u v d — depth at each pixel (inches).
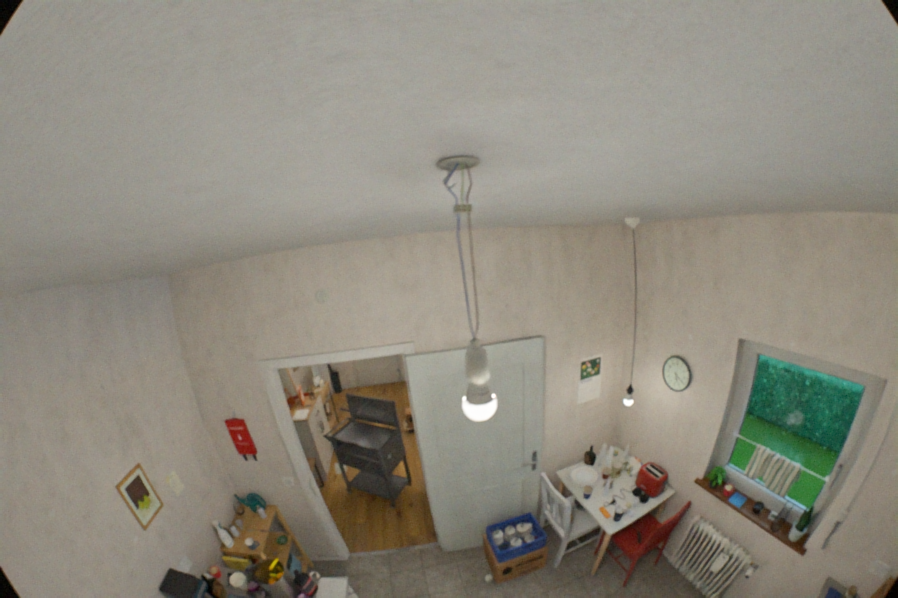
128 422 31.77
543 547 67.23
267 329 62.72
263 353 63.08
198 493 46.64
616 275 82.76
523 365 72.96
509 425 75.24
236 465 63.80
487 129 12.91
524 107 10.55
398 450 111.00
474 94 9.39
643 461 76.28
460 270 71.58
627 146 14.54
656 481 60.26
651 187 25.68
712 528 41.19
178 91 4.57
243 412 63.16
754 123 7.48
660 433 70.07
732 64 4.44
